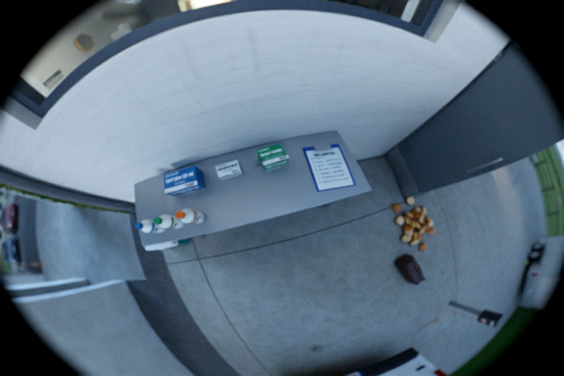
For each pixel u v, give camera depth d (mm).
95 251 1453
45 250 1285
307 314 1340
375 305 1338
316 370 1025
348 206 1655
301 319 1322
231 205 826
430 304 1261
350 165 885
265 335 1255
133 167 696
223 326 1281
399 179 1685
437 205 1644
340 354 1122
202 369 975
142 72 252
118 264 1432
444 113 804
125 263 1445
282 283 1448
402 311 1278
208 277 1455
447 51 235
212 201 832
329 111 738
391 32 229
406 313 1262
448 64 321
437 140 999
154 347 919
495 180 1764
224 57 315
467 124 643
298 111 692
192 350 1114
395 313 1279
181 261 1494
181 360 1009
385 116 871
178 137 627
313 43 313
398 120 951
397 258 1488
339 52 356
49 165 292
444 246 1491
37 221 1473
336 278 1454
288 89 529
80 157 406
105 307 805
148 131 508
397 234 1563
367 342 1164
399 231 1572
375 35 259
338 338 1219
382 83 539
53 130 195
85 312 510
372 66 427
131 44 161
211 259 1510
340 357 1101
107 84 218
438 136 971
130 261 1458
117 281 1284
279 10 191
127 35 121
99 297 826
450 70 361
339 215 1631
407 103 725
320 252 1532
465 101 557
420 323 1175
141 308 1271
